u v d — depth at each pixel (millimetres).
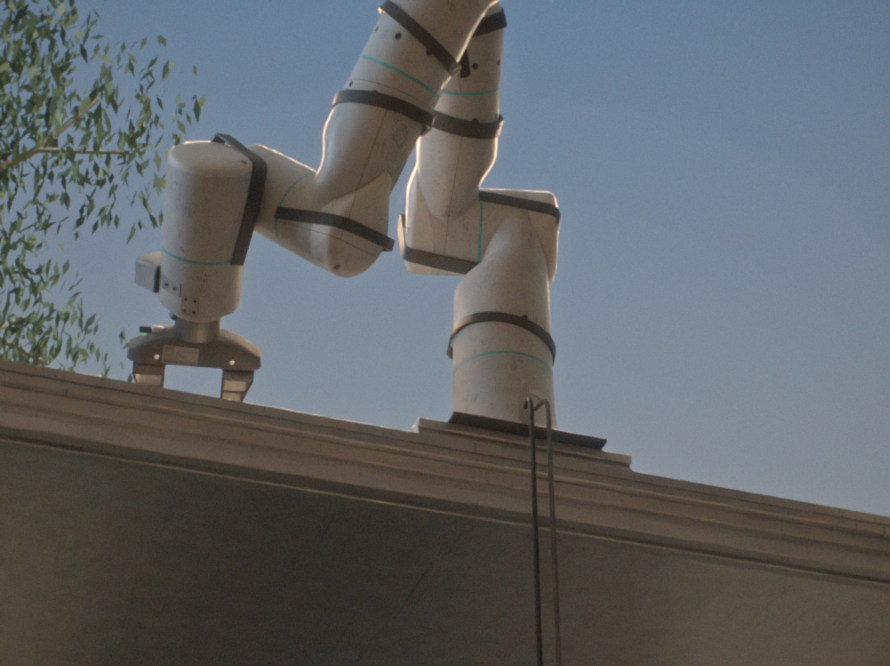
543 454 1408
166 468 1292
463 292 1591
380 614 1673
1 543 1528
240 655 1789
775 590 1597
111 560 1559
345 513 1455
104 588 1623
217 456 1282
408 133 1440
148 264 1487
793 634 1703
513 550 1522
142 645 1767
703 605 1636
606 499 1395
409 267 1674
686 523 1421
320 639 1741
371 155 1423
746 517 1439
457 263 1655
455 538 1500
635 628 1696
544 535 1394
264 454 1311
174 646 1768
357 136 1420
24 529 1498
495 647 1753
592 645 1743
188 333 1509
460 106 1571
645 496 1413
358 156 1420
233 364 1542
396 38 1420
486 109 1585
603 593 1612
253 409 1315
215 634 1733
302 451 1316
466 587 1604
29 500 1442
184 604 1658
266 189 1468
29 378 1259
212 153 1432
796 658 1767
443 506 1361
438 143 1598
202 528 1490
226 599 1643
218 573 1583
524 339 1521
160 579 1600
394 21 1425
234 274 1477
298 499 1431
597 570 1561
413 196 1647
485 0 1440
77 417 1270
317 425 1351
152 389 1293
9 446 1262
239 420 1303
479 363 1502
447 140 1592
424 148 1617
